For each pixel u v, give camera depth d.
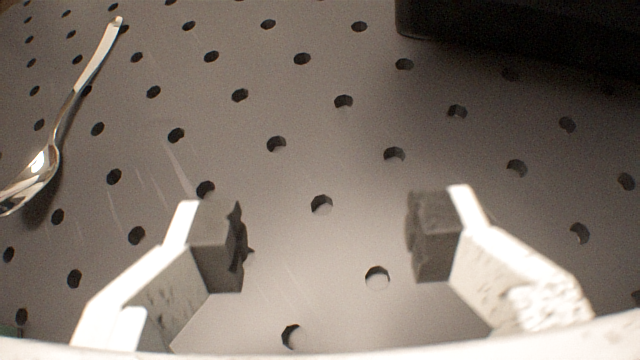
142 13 0.317
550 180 0.198
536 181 0.199
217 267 0.084
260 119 0.241
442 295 0.178
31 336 0.189
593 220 0.184
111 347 0.057
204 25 0.293
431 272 0.086
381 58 0.253
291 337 0.189
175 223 0.085
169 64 0.277
